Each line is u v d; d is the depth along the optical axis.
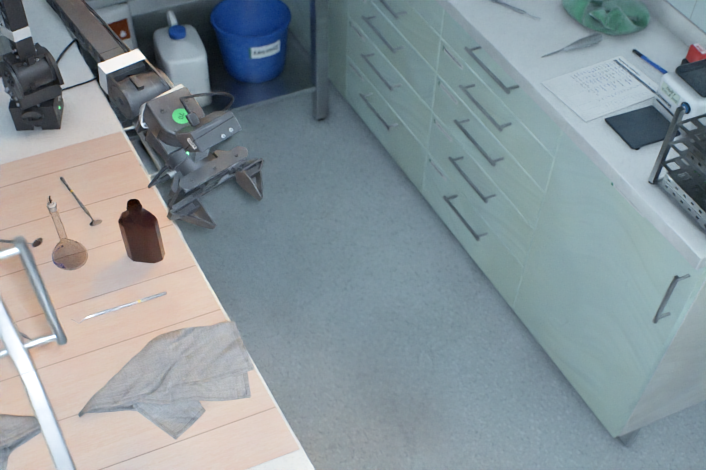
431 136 2.730
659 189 1.907
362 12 2.824
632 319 2.147
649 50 2.183
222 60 3.246
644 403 2.323
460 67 2.416
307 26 3.281
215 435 1.540
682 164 1.858
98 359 1.625
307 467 1.510
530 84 2.101
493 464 2.500
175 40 2.939
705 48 2.146
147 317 1.681
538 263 2.448
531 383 2.658
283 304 2.808
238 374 1.611
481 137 2.462
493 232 2.612
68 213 1.828
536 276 2.485
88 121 1.991
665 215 1.863
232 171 1.375
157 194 1.866
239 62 3.096
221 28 3.145
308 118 3.305
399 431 2.555
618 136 2.000
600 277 2.203
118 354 1.632
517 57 2.153
